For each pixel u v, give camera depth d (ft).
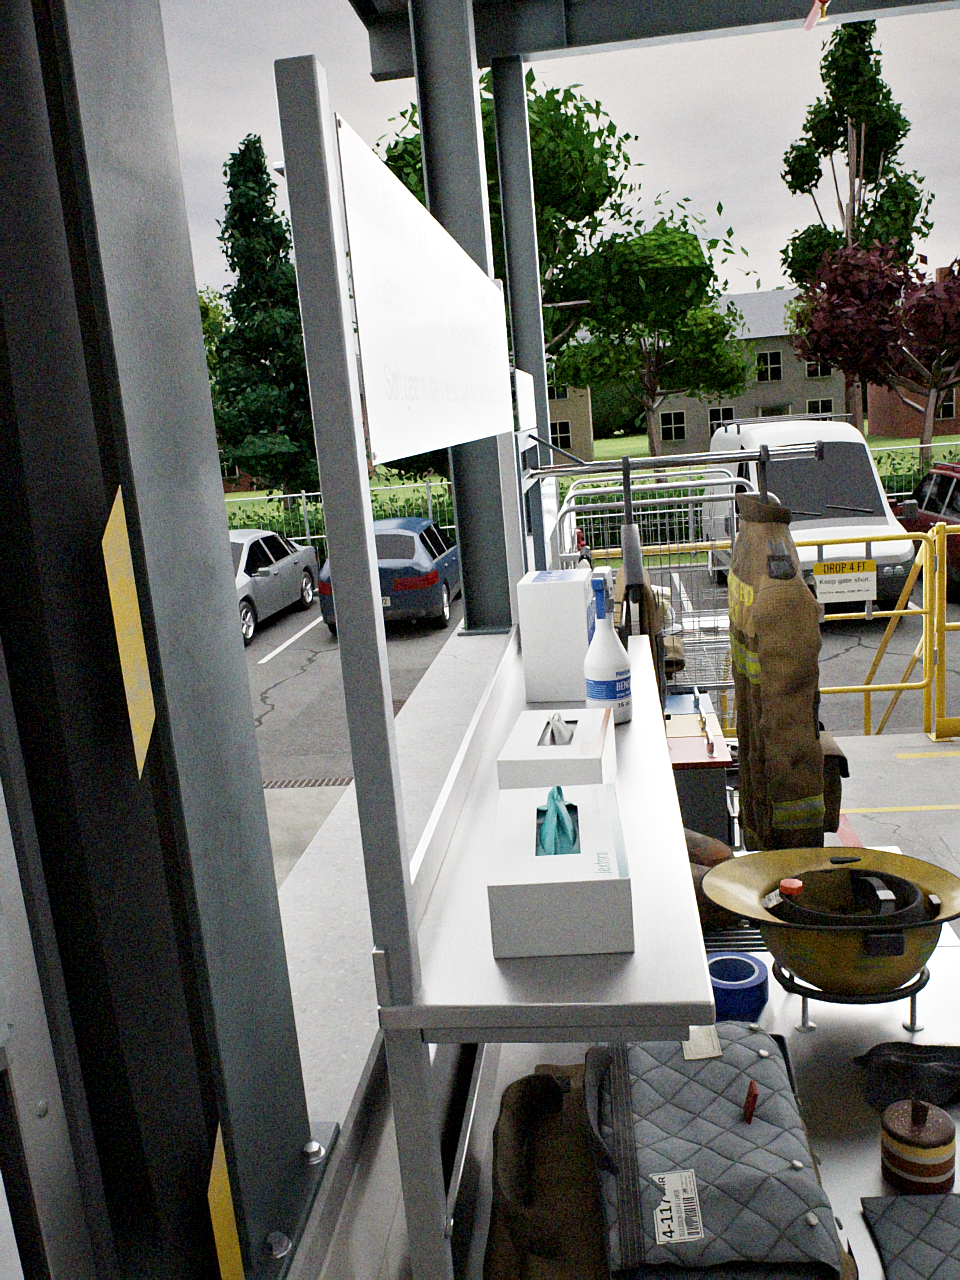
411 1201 3.036
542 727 4.327
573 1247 3.566
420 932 3.265
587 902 3.012
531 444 8.453
